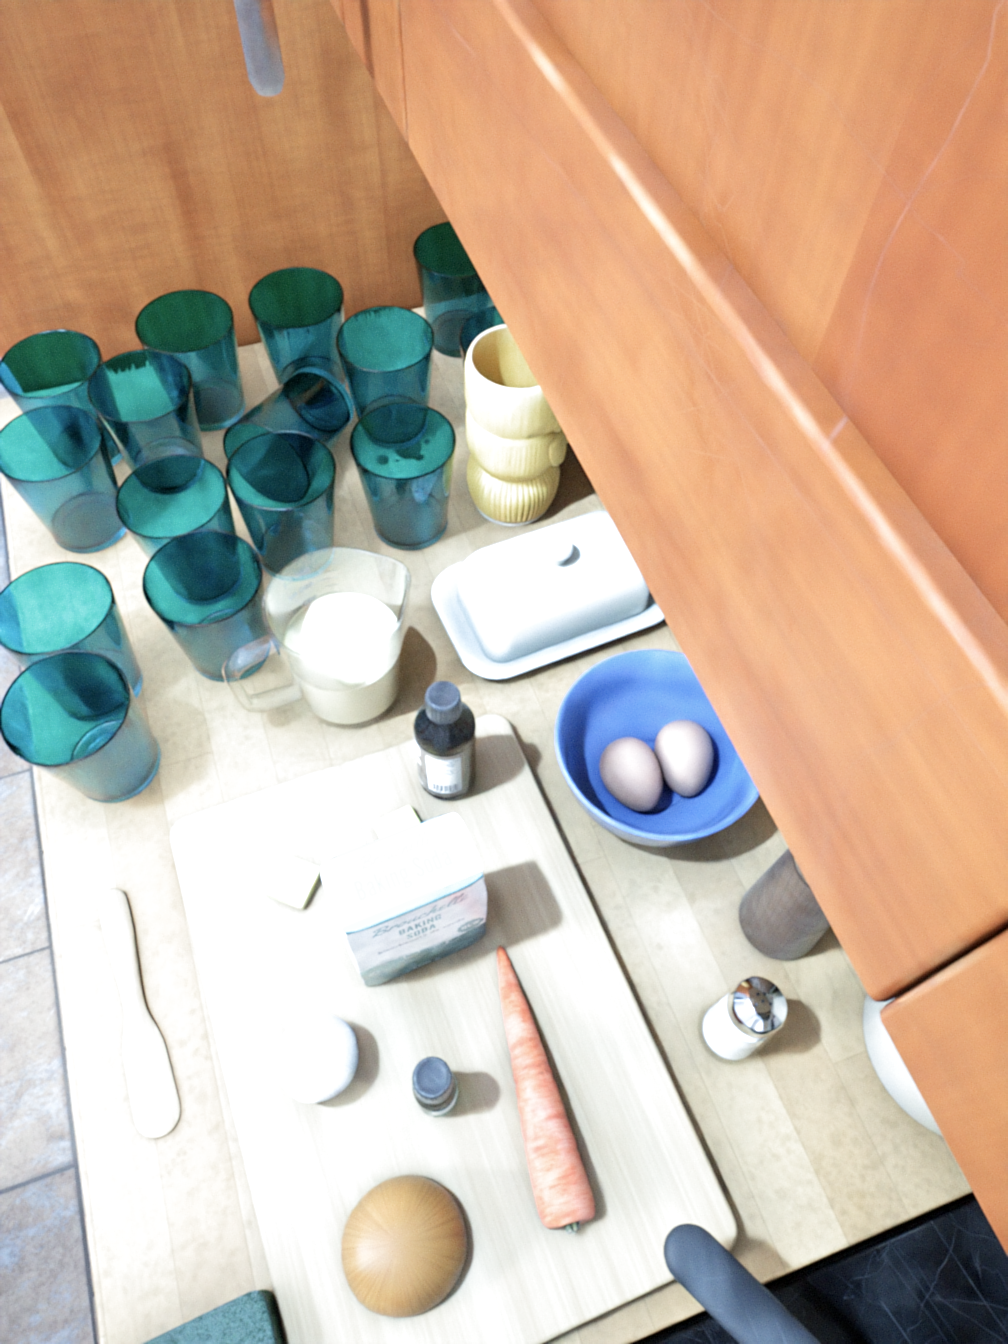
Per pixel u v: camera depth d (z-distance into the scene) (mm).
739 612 178
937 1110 159
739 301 155
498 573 750
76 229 830
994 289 109
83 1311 1310
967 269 112
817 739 163
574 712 704
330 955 636
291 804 693
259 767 728
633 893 679
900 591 130
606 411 213
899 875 150
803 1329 457
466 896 551
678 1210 561
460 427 917
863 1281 563
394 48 294
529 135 210
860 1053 624
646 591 776
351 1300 536
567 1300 537
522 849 676
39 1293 1321
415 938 574
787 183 139
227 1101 606
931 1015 153
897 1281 563
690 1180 569
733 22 141
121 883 679
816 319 142
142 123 778
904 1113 606
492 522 856
